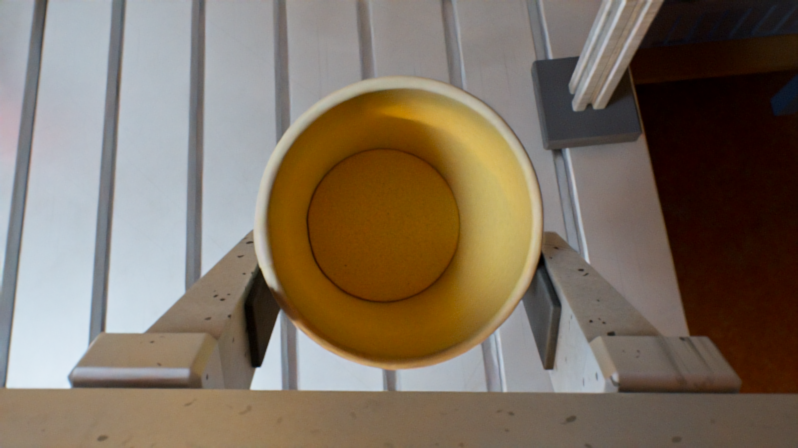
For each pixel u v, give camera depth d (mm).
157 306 383
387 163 186
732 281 1229
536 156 397
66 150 420
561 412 80
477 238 170
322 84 423
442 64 422
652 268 371
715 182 1292
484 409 80
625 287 369
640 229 379
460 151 159
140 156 415
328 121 137
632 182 388
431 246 186
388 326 156
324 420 79
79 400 82
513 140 133
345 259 184
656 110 1349
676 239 1261
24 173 426
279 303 127
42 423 78
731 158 1306
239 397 83
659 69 1158
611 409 80
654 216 381
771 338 1192
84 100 431
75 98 431
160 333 101
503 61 419
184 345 98
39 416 79
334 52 430
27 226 404
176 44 440
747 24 1124
